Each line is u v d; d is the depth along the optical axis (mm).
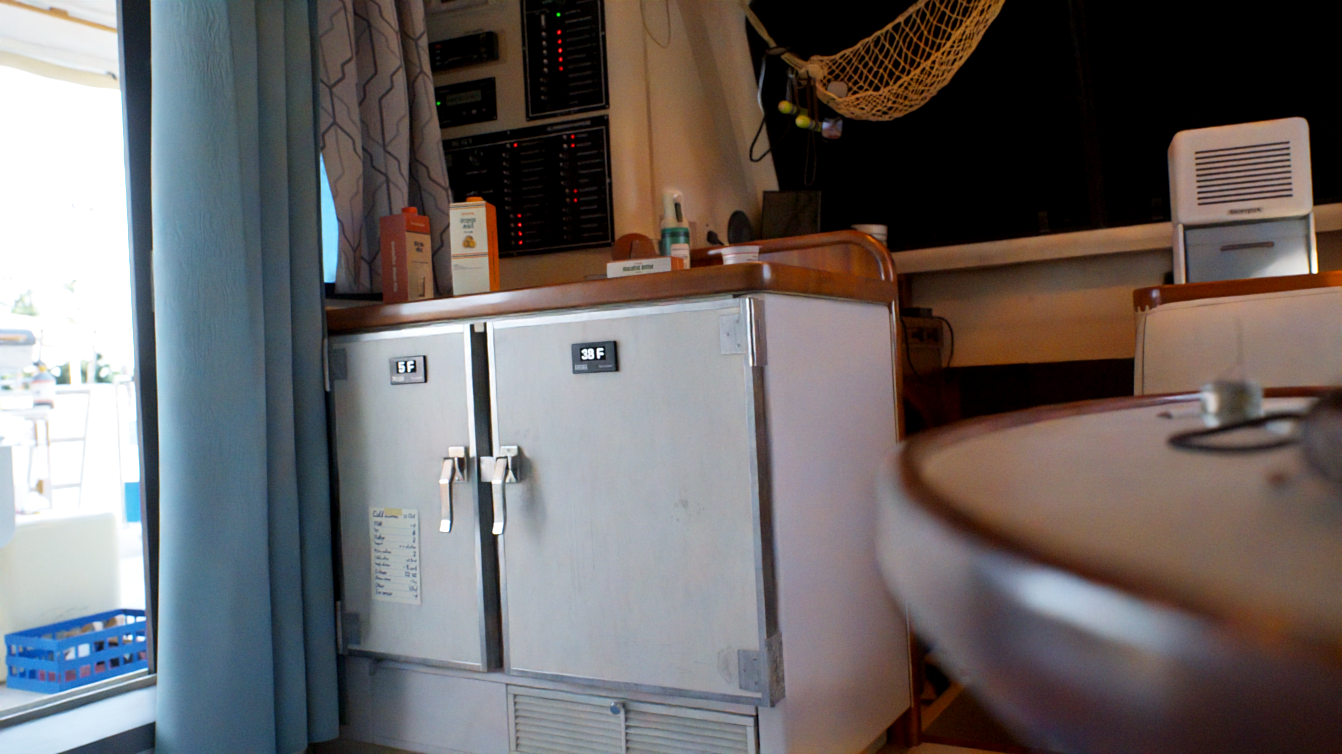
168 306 1875
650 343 1671
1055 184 2635
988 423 804
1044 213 2668
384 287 2092
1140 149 2514
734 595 1604
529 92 2462
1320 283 1822
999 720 3111
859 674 1871
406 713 2015
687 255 2298
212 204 1895
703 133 2667
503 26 2491
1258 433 678
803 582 1683
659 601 1672
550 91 2441
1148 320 1793
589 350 1723
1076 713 205
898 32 2663
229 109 1910
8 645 2941
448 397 1890
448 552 1898
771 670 1567
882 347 2062
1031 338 2756
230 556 1872
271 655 1892
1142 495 408
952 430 712
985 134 2665
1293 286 1842
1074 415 982
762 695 1582
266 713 1886
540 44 2450
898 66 2696
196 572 1854
